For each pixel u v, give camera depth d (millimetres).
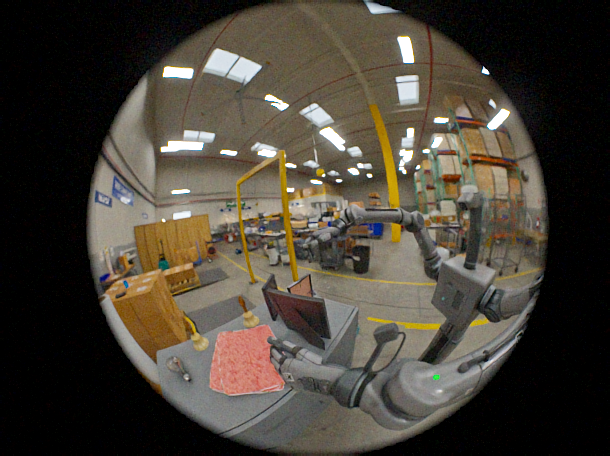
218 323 1240
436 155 5663
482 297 142
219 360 193
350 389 59
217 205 9292
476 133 1520
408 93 3523
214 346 253
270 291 359
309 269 3426
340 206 4152
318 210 8440
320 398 247
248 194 11978
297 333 404
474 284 191
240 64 1676
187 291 1869
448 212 3303
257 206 12947
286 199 1643
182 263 3095
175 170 5535
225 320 1354
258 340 340
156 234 2554
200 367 129
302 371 98
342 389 62
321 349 321
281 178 1602
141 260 1725
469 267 253
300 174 18725
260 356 266
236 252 5249
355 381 67
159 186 4514
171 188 5510
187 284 1965
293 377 93
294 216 14800
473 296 180
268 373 203
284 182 1607
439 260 454
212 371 137
